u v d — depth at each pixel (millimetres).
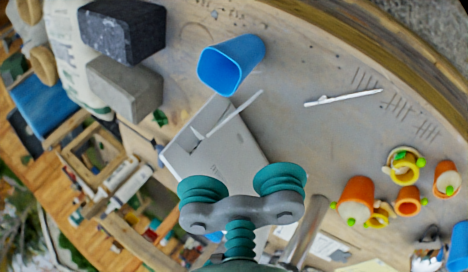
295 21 303
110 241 4747
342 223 530
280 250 805
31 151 3479
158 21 405
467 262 240
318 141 421
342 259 614
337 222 538
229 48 300
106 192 829
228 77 355
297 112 408
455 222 312
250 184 427
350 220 367
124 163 906
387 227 448
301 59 339
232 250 108
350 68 302
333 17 370
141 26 375
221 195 148
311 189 516
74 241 4605
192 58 457
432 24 608
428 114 261
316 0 490
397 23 559
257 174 139
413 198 319
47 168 5227
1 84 2888
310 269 775
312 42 310
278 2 351
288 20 307
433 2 541
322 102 358
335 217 531
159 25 414
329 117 377
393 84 274
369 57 276
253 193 427
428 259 318
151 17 382
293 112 413
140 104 522
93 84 549
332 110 365
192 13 383
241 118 484
